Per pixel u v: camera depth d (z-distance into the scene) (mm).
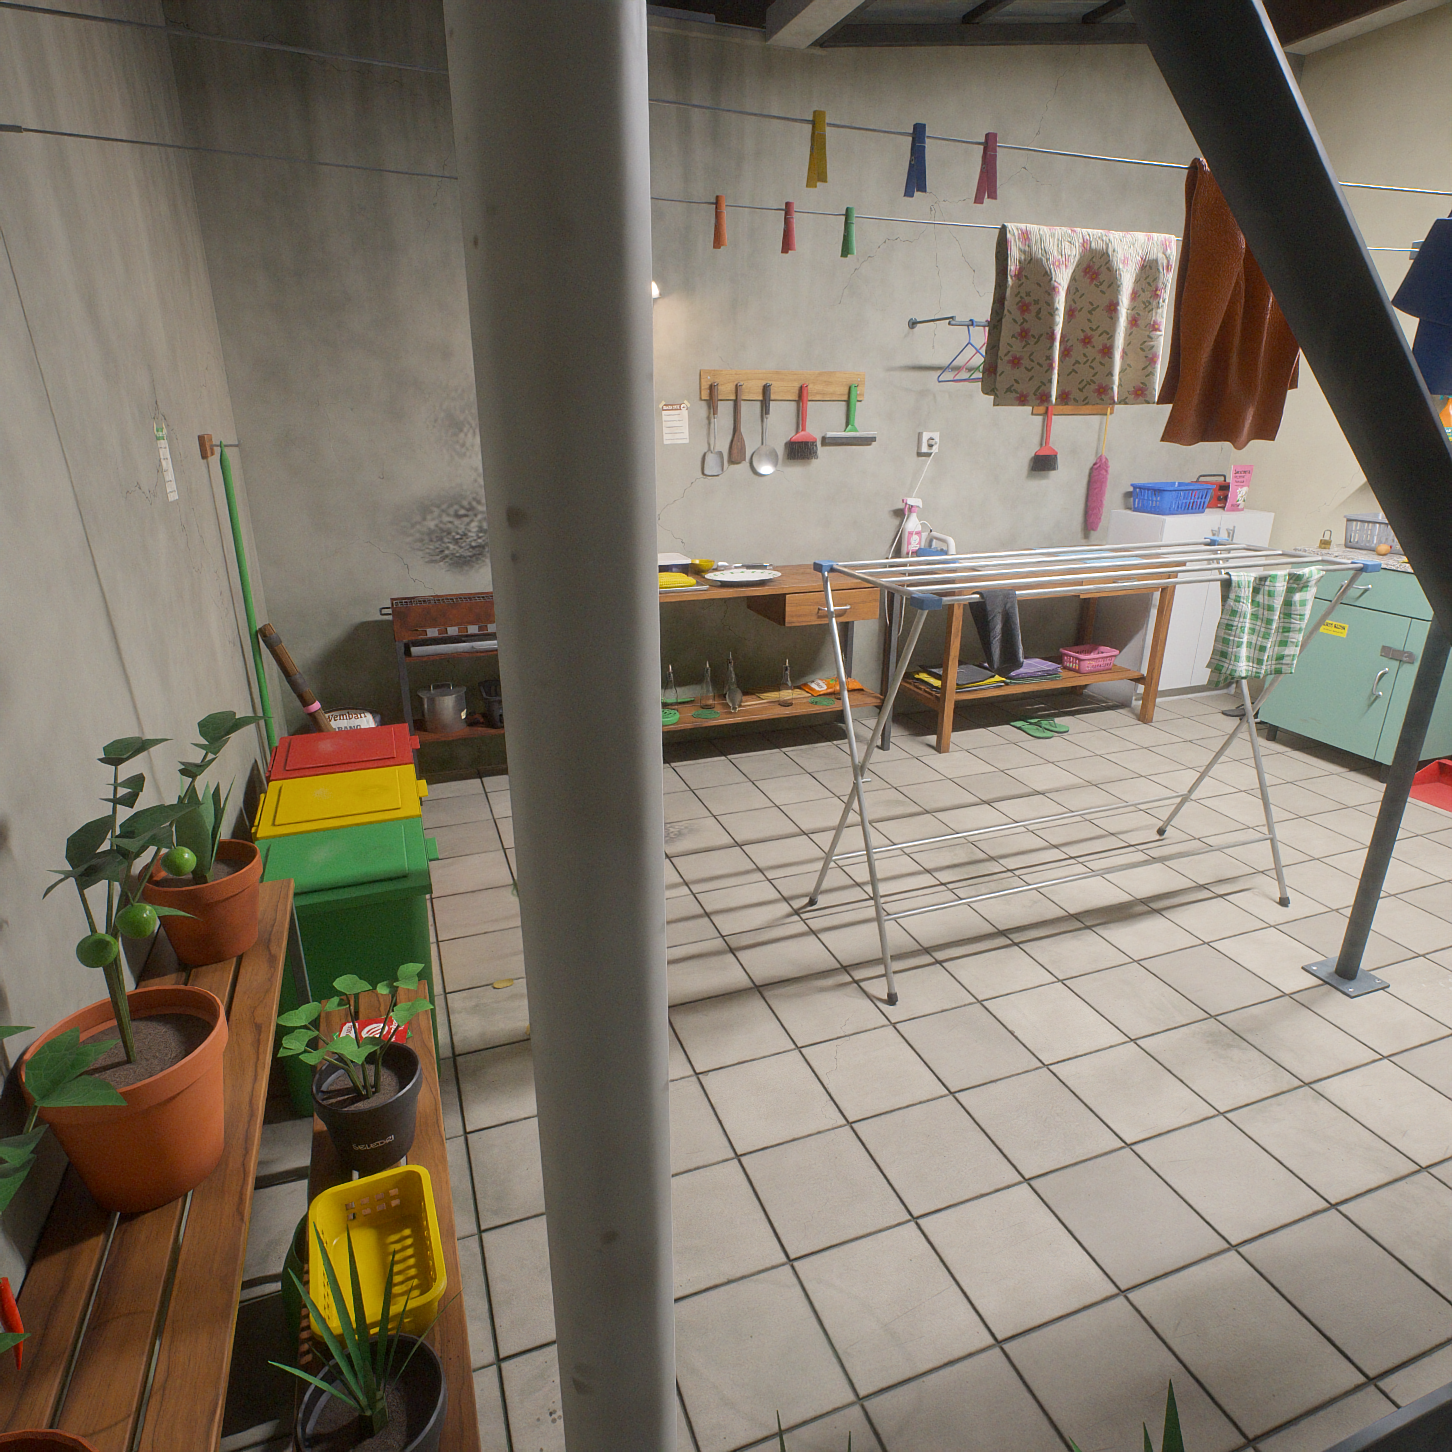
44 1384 769
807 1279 1545
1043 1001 2266
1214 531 4254
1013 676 4030
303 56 2786
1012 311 1655
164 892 1272
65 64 1541
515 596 135
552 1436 1309
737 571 3600
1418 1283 1541
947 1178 1747
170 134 2495
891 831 3165
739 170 3333
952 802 3397
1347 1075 2019
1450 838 3125
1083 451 4262
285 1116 1895
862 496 3934
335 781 2248
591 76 113
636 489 133
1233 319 1280
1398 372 133
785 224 1473
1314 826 3212
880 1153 1805
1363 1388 1381
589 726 140
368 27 2819
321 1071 1317
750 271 3463
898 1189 1723
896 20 3357
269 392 3038
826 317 3624
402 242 3034
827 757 3826
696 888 2789
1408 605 3371
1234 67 110
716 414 3556
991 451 4088
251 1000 1263
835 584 3532
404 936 1822
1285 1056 2077
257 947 1386
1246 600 2223
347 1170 1310
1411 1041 2127
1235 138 115
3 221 1162
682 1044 2112
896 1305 1501
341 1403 917
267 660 3105
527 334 121
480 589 3489
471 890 2775
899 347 3774
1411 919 2632
